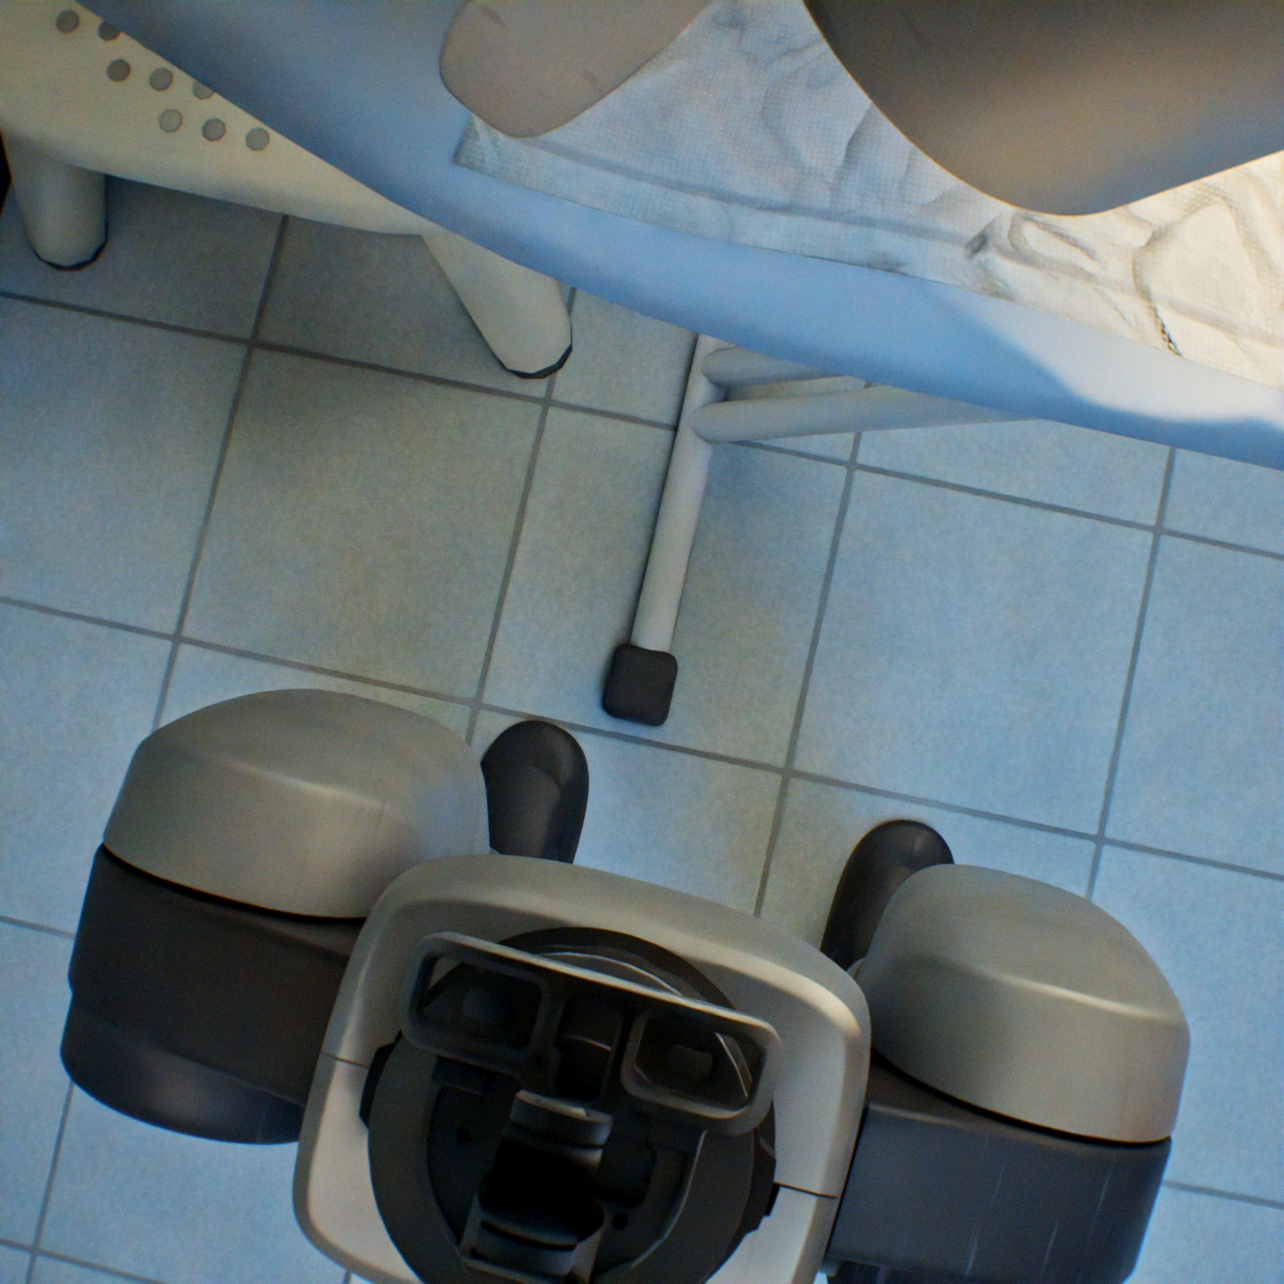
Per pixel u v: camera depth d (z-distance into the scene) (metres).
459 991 0.437
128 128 1.089
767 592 1.263
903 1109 0.513
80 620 1.277
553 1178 0.391
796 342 0.367
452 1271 0.428
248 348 1.297
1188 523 1.260
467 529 1.276
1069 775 1.241
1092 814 1.237
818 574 1.264
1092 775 1.240
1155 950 1.224
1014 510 1.265
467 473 1.281
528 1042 0.431
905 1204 0.512
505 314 1.199
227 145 1.085
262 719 0.599
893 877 1.210
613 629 1.264
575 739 1.253
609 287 0.372
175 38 0.377
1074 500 1.264
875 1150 0.510
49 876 1.255
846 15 0.147
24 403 1.298
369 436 1.286
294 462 1.286
